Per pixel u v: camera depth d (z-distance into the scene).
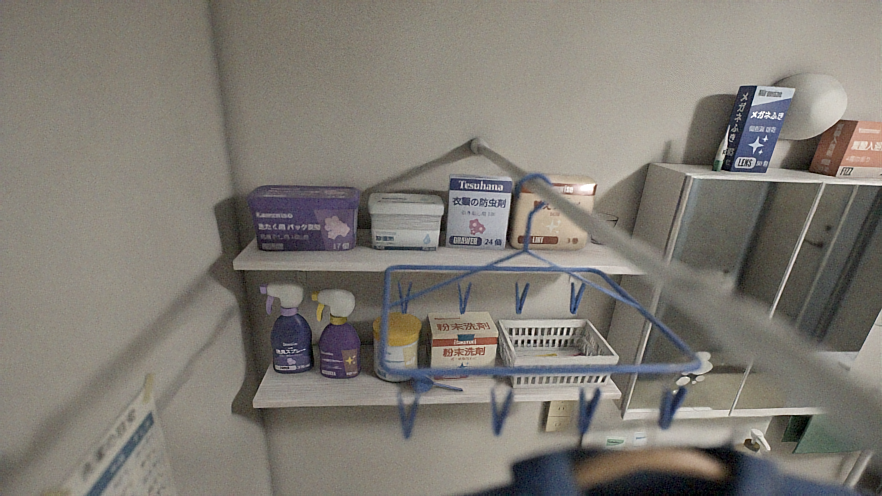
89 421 0.469
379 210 0.772
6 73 0.362
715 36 0.852
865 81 0.919
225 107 0.812
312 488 1.214
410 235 0.803
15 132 0.372
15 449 0.377
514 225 0.836
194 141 0.699
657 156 0.937
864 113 0.947
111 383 0.504
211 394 0.783
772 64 0.885
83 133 0.452
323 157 0.866
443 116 0.858
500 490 0.277
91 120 0.463
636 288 0.978
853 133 0.854
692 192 0.815
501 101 0.859
